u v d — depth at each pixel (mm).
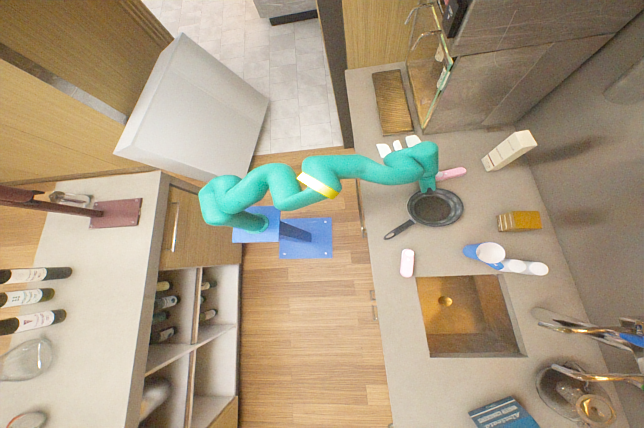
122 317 930
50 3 1222
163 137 1434
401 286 819
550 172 785
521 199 846
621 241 597
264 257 1862
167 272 1407
